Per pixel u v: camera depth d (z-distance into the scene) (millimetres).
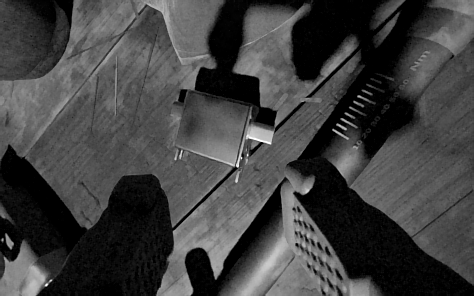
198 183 210
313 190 76
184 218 226
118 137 248
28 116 304
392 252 57
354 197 78
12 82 325
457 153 150
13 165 302
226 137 176
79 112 273
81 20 292
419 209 153
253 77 204
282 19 197
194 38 215
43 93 299
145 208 81
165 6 221
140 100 244
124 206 81
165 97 234
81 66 281
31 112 303
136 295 61
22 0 235
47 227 248
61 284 60
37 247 225
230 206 197
